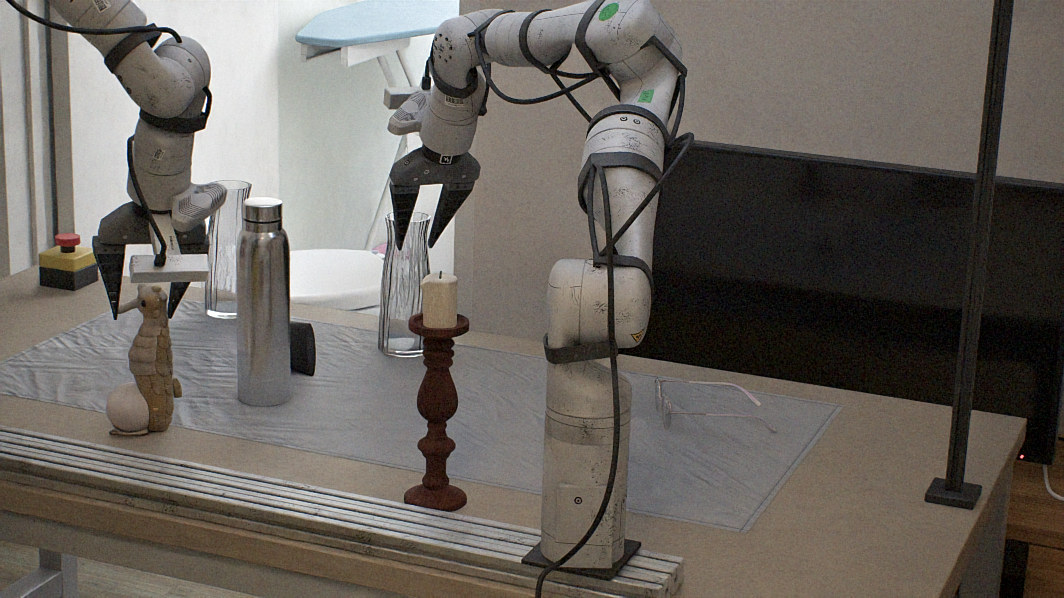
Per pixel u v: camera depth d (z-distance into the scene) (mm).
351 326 3039
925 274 2994
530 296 3561
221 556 2315
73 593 3448
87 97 4094
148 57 2235
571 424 2097
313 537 2261
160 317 2533
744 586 2194
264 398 2681
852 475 2521
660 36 2341
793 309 3091
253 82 4821
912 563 2268
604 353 2066
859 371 3075
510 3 3429
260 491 2332
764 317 3113
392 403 2717
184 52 2271
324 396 2735
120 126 4237
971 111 3170
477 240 3573
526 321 3578
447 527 2247
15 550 4010
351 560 2235
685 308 3161
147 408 2558
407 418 2663
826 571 2239
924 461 2577
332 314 3097
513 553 2187
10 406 2658
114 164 4233
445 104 2652
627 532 2325
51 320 3020
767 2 3253
